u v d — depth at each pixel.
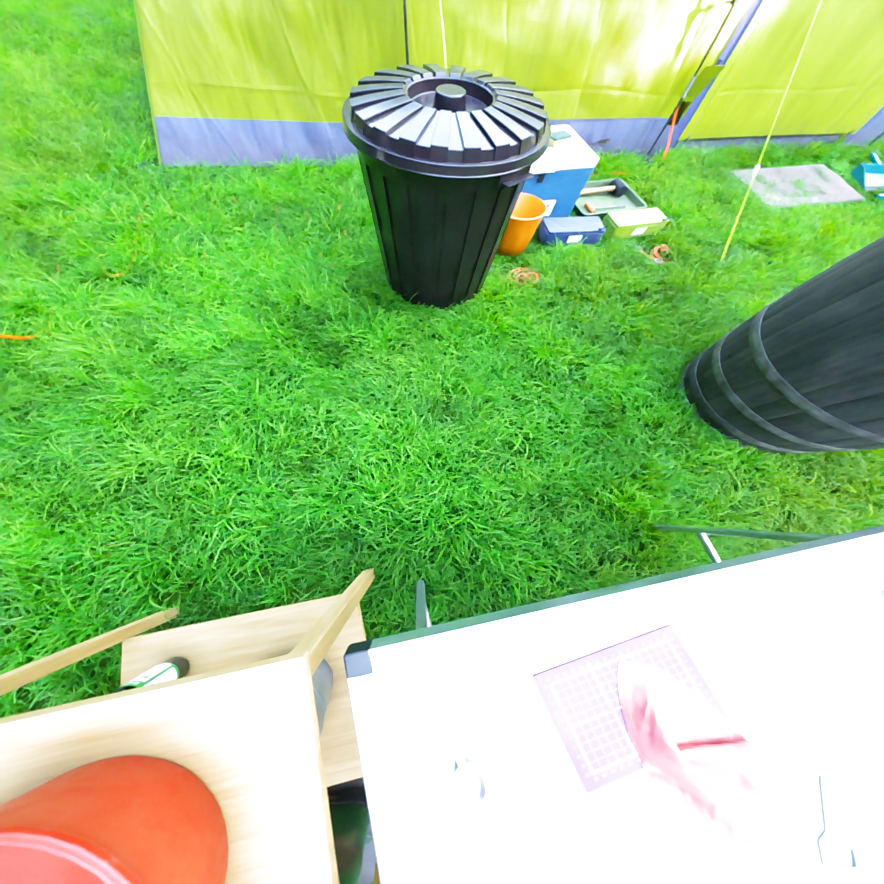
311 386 1.044
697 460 1.001
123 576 0.773
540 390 1.063
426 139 0.635
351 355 1.085
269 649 0.654
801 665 0.333
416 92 0.704
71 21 1.803
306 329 1.127
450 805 0.276
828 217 1.499
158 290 1.140
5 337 0.953
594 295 1.210
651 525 0.919
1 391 0.961
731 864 0.273
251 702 0.310
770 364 0.788
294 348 1.017
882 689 0.329
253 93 1.257
